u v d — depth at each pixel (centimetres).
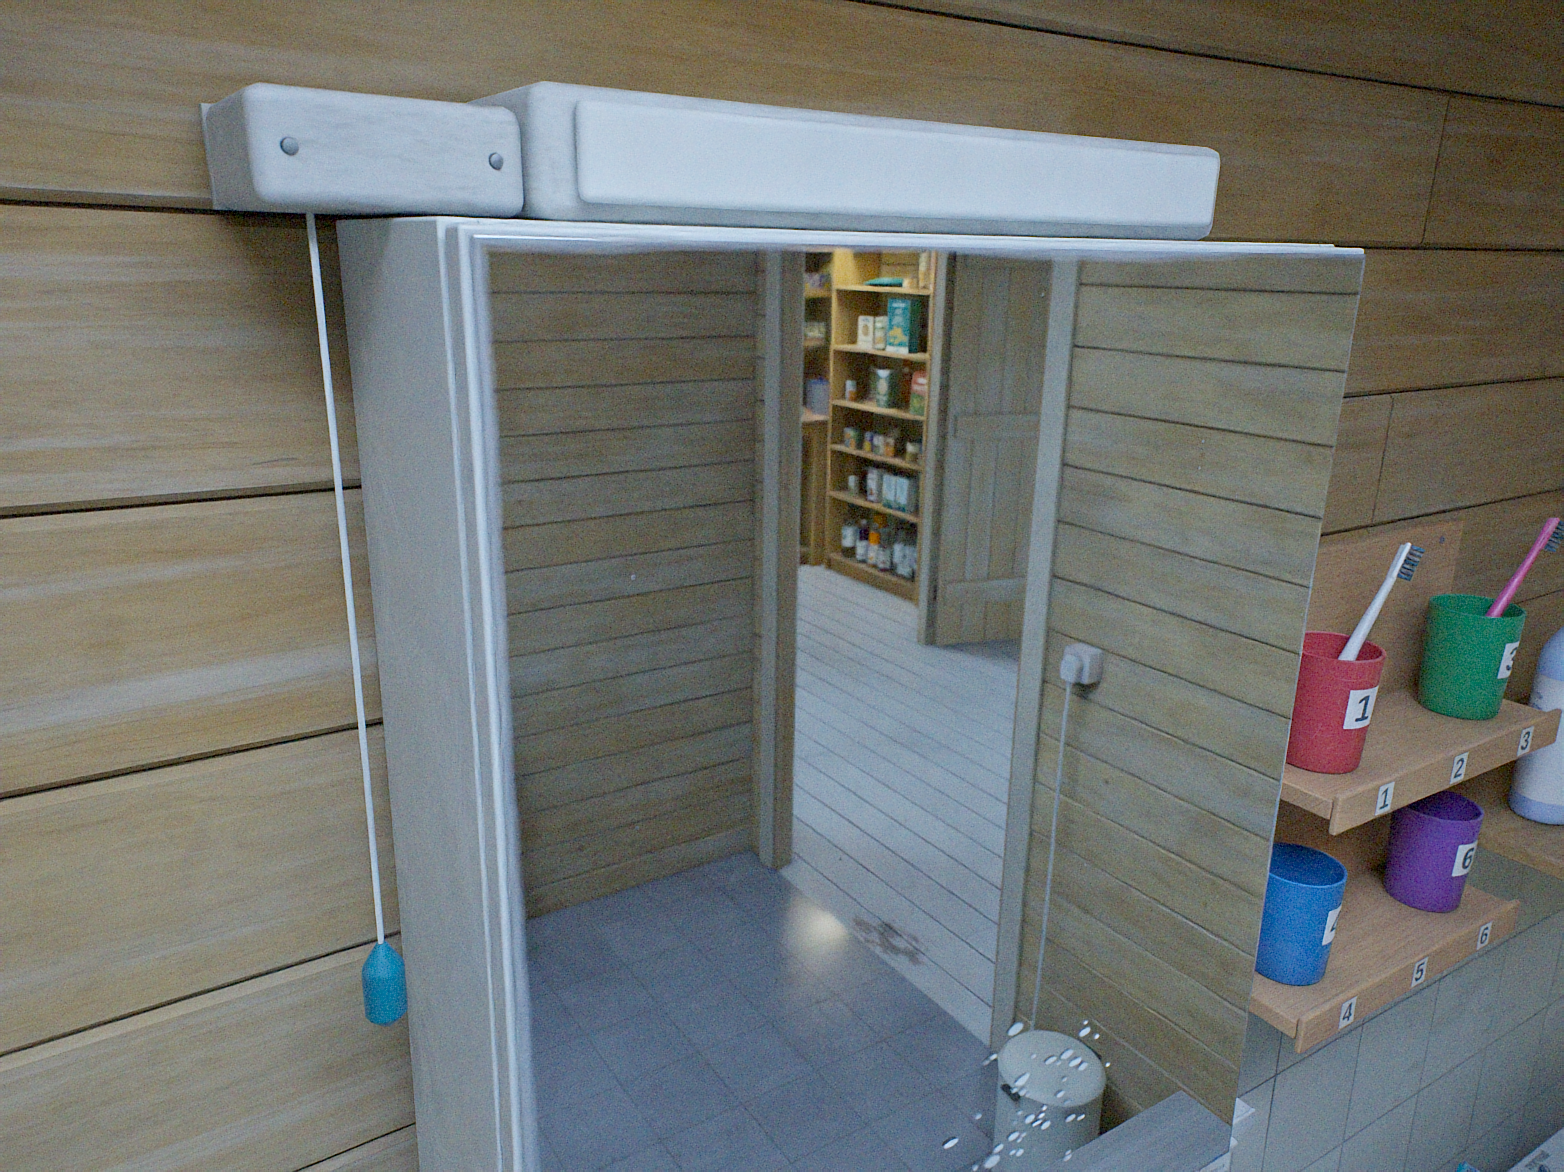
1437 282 95.6
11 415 43.8
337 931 56.1
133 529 47.0
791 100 58.5
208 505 48.5
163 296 45.5
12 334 43.2
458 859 46.4
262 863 53.3
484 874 43.9
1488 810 113.6
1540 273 104.2
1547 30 94.8
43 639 46.2
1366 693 86.5
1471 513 108.6
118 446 46.0
